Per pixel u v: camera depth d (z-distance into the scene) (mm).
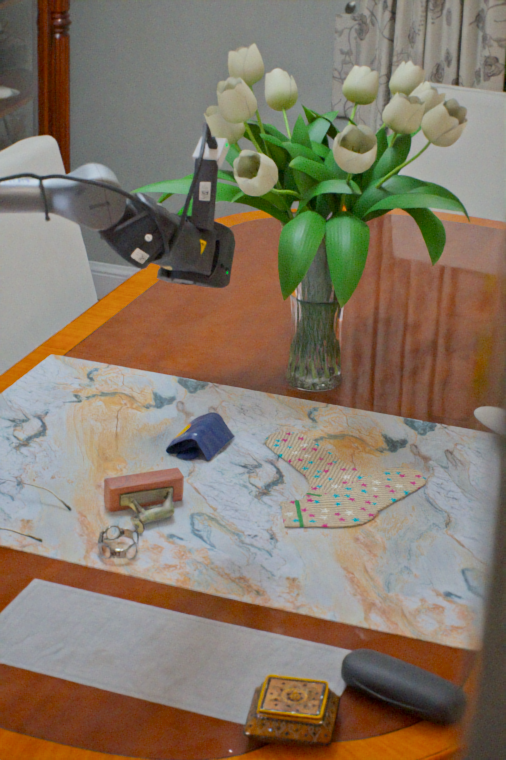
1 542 2121
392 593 2035
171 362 2708
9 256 2996
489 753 227
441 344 2822
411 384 2656
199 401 2560
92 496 2251
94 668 1859
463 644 1929
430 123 2321
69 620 1953
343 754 1724
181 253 1938
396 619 1978
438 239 2392
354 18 4419
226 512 2221
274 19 4523
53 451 2377
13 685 1821
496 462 221
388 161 2478
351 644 1927
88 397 2560
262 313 2932
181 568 2076
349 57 4466
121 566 2075
